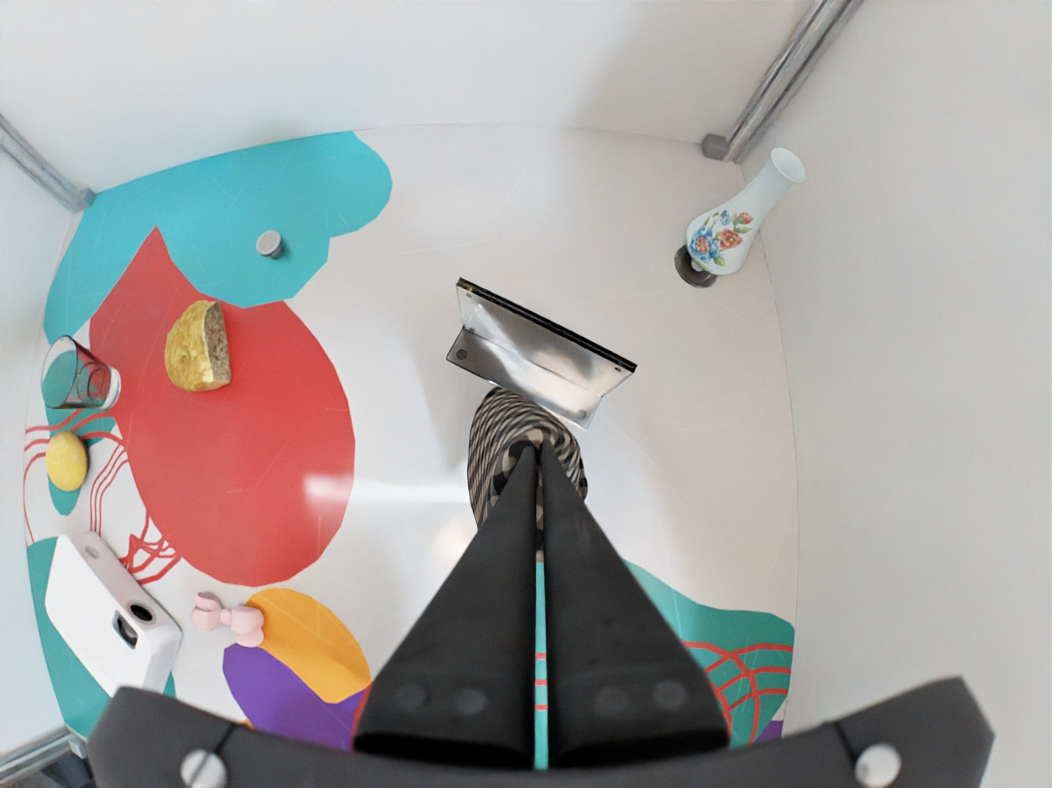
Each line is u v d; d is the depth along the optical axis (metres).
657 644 0.060
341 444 0.430
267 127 0.460
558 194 0.505
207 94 0.369
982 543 0.199
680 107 0.479
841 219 0.364
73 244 0.438
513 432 0.210
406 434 0.438
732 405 0.474
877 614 0.303
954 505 0.235
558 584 0.080
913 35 0.188
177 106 0.367
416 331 0.458
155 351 0.426
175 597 0.375
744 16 0.318
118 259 0.442
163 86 0.325
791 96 0.394
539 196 0.502
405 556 0.415
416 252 0.475
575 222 0.499
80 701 0.305
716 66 0.400
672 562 0.436
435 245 0.479
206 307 0.401
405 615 0.403
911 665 0.241
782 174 0.297
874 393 0.341
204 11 0.250
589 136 0.528
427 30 0.359
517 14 0.347
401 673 0.055
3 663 0.205
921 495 0.274
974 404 0.221
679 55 0.392
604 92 0.464
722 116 0.485
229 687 0.361
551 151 0.518
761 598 0.435
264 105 0.420
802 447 0.457
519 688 0.055
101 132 0.343
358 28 0.340
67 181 0.391
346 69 0.396
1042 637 0.114
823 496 0.413
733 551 0.443
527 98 0.476
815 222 0.408
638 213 0.510
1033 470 0.159
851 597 0.346
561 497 0.117
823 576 0.396
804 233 0.431
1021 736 0.090
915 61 0.202
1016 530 0.167
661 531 0.441
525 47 0.394
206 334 0.391
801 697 0.385
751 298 0.503
